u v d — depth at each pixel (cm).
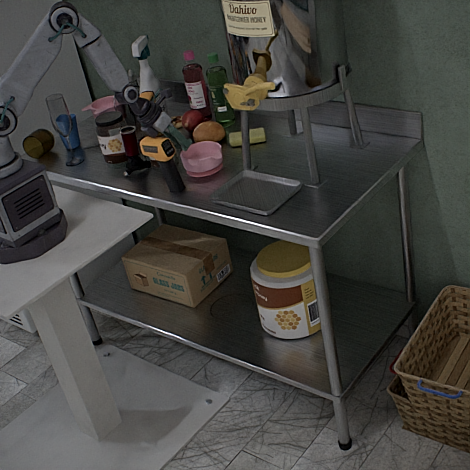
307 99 188.4
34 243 194.1
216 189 201.0
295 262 227.3
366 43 208.7
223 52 240.8
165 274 253.7
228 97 186.8
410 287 238.6
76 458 233.1
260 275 228.0
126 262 262.8
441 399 198.7
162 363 267.9
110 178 220.2
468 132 205.0
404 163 207.2
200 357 267.8
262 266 227.9
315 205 190.7
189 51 235.1
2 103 183.1
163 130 199.2
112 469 227.4
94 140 245.7
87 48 183.3
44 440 241.5
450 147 210.9
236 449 229.3
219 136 228.1
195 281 252.7
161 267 253.6
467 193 215.7
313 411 238.3
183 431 236.8
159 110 198.5
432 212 226.6
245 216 190.9
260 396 247.2
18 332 295.2
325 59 186.4
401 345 258.6
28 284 185.9
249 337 238.4
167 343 277.0
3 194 184.9
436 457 216.2
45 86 269.0
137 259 259.9
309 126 193.0
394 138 216.4
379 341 228.3
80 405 231.2
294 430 232.6
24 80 182.5
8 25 251.6
